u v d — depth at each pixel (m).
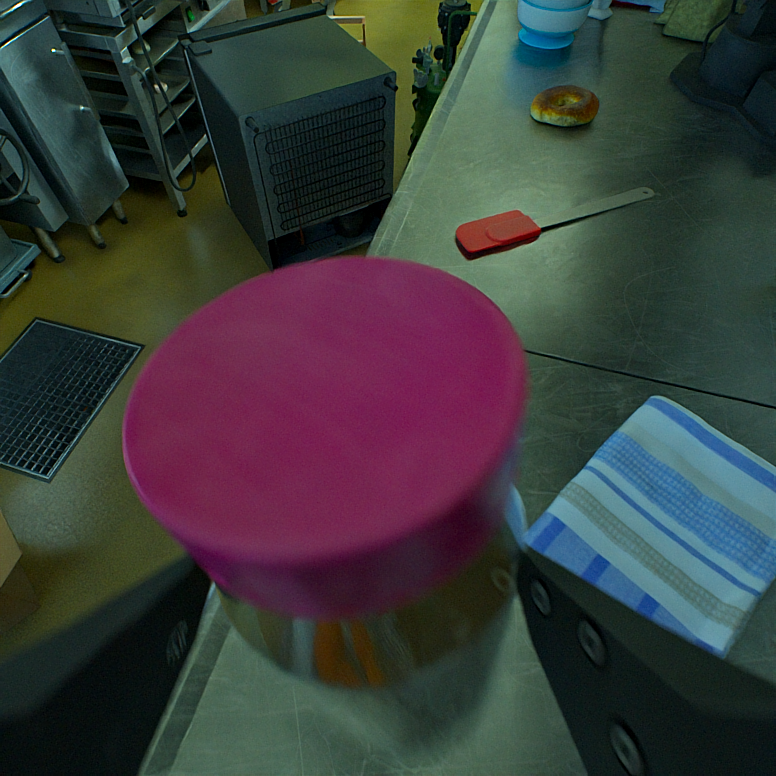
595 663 0.086
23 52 1.442
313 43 1.588
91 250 1.995
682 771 0.067
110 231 2.056
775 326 0.574
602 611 0.088
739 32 0.795
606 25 1.003
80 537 1.363
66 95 1.606
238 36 1.621
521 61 0.926
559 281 0.617
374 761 0.358
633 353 0.555
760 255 0.638
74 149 1.684
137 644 0.087
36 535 1.367
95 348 1.836
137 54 1.836
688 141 0.778
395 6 3.230
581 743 0.092
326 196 1.701
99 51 1.794
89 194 1.789
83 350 1.736
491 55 0.940
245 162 1.503
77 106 1.655
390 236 0.660
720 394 0.526
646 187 0.713
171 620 0.098
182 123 2.145
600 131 0.797
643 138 0.784
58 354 1.713
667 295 0.602
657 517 0.442
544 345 0.563
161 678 0.095
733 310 0.588
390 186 1.806
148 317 1.797
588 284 0.614
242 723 0.372
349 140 1.548
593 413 0.514
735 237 0.657
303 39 1.604
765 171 0.734
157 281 1.895
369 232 1.970
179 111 1.954
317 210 1.688
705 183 0.720
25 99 1.481
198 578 0.111
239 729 0.370
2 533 1.141
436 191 0.717
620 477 0.459
